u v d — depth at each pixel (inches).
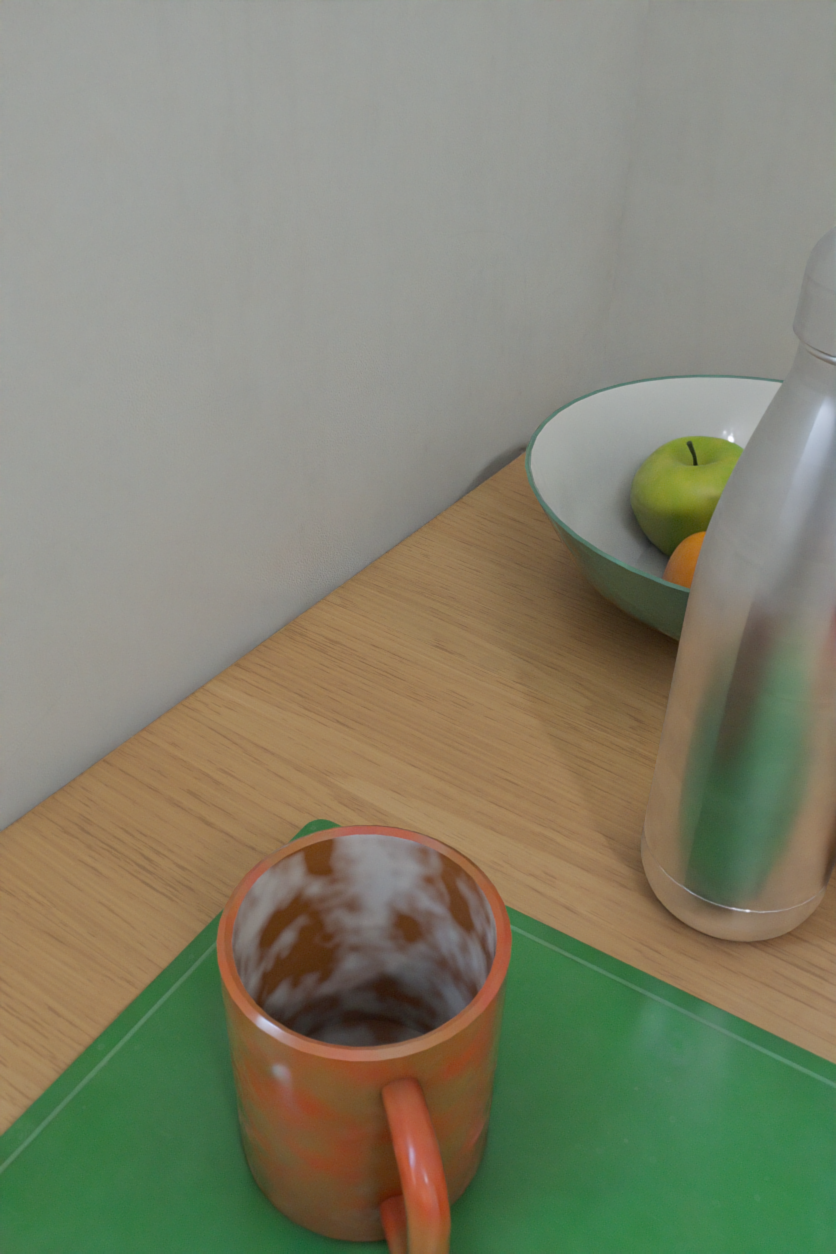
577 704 21.94
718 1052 15.65
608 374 33.86
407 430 26.03
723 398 27.26
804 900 16.68
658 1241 13.58
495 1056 12.98
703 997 16.67
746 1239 13.63
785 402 13.36
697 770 15.74
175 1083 15.03
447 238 24.62
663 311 31.94
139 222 17.47
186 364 19.39
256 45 18.16
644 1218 13.79
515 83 24.68
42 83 15.27
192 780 19.96
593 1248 13.49
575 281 30.40
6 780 19.33
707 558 14.64
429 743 20.92
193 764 20.28
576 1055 15.54
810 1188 14.15
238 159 18.71
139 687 21.37
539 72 25.32
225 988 11.94
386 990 15.26
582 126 27.77
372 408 24.53
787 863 16.00
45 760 19.95
